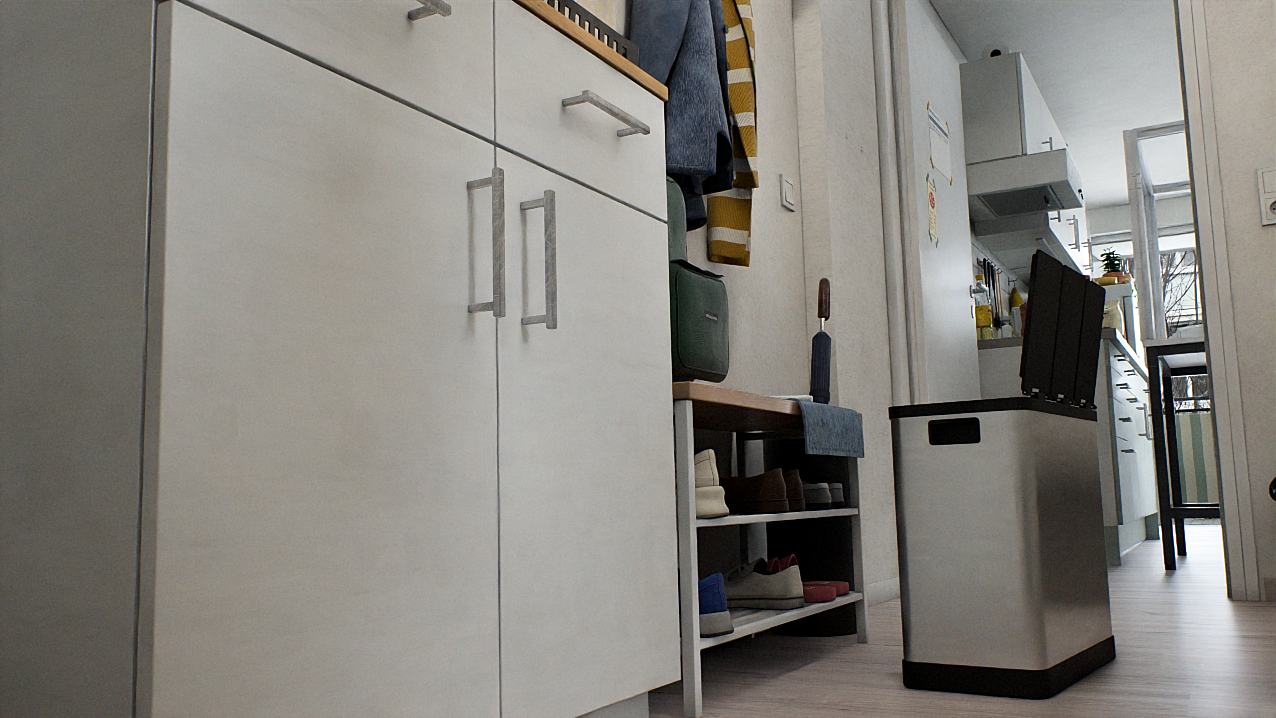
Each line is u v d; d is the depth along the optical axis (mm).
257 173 848
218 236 810
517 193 1166
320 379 890
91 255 807
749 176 2285
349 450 912
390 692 932
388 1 1004
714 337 1685
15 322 847
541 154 1215
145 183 784
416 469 985
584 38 1315
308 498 867
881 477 3044
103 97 818
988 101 4453
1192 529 7054
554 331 1209
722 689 1674
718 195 2293
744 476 2301
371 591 922
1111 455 4097
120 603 753
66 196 829
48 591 794
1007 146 4398
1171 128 3890
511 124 1167
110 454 774
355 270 936
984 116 4455
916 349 3363
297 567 851
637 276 1394
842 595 2082
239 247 827
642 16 1988
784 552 2303
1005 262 5495
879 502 3007
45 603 794
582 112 1304
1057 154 4299
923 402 3345
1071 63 5188
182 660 753
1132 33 4862
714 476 1575
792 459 2310
